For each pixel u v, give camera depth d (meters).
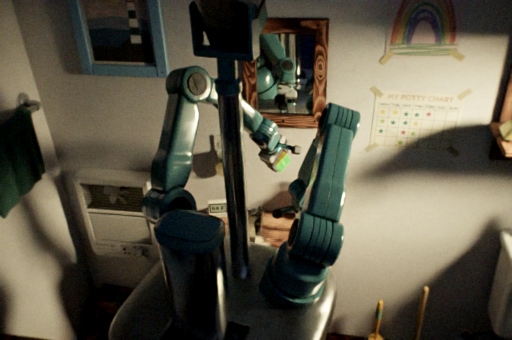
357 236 1.936
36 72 1.802
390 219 1.866
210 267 0.945
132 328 1.147
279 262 1.155
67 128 1.910
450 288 1.990
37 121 1.854
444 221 1.827
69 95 1.829
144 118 1.824
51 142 1.952
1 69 1.642
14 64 1.705
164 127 1.256
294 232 1.101
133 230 2.035
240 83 0.999
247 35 0.948
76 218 2.158
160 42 1.633
